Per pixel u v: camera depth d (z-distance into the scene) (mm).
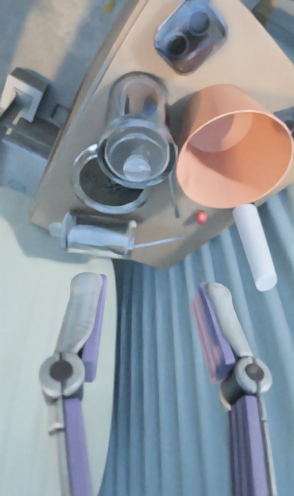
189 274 633
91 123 350
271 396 380
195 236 573
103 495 618
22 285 539
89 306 83
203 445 429
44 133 1072
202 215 489
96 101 325
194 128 258
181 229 551
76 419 57
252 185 343
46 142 922
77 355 72
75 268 647
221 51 282
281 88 317
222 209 505
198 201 334
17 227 602
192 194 332
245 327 452
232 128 361
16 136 964
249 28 261
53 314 551
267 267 379
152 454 530
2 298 499
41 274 580
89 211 494
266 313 429
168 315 665
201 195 343
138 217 514
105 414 516
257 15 779
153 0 239
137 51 279
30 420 424
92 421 492
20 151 974
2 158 992
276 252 465
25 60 909
